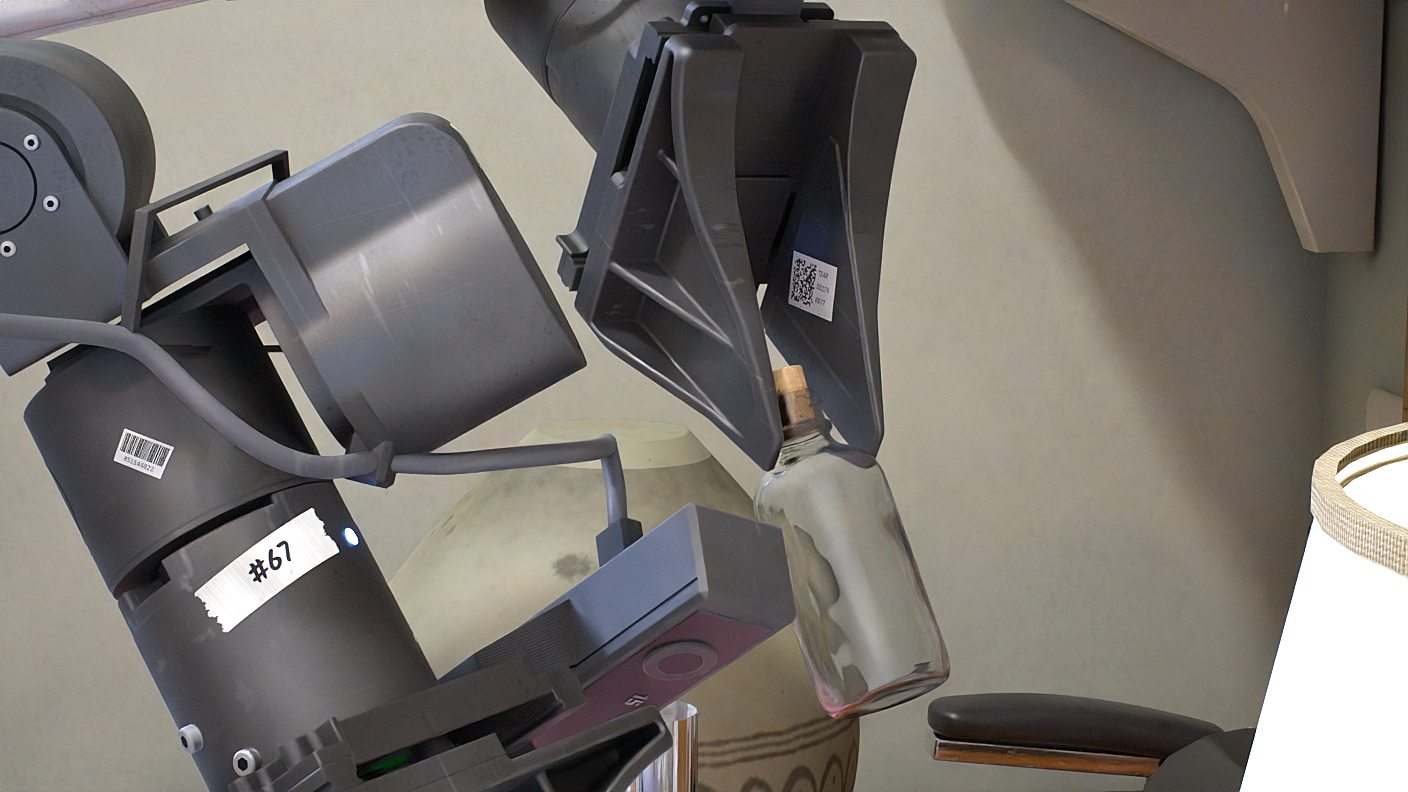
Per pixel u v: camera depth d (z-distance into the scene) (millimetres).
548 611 780
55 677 1484
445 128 730
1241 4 1461
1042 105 1522
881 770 1559
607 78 973
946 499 1544
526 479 1284
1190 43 1460
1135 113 1530
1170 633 1574
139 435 719
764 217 977
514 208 1486
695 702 1234
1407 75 1457
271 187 744
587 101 981
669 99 924
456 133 740
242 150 1461
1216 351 1555
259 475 721
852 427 946
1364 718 346
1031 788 1574
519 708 739
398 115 1471
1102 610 1566
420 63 1469
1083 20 1519
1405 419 1421
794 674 1265
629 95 943
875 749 1557
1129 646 1571
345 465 717
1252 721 1588
